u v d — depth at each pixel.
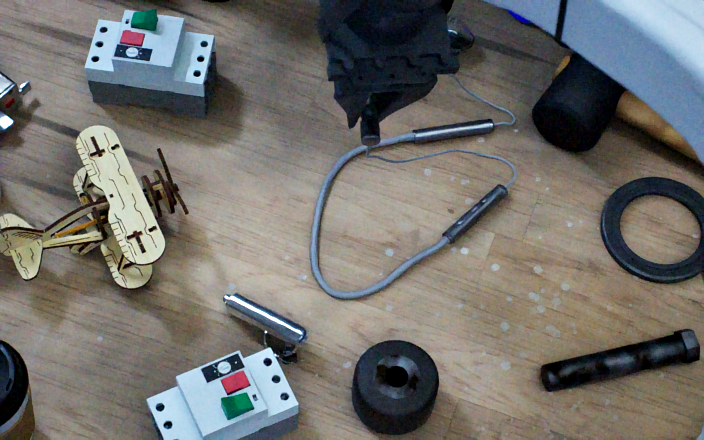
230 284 1.004
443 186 1.047
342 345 0.984
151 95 1.051
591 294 1.008
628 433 0.960
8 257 1.009
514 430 0.958
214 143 1.058
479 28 1.115
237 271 1.009
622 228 1.034
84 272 1.005
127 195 0.969
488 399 0.968
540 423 0.961
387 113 0.895
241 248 1.017
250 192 1.039
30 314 0.988
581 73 1.035
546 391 0.972
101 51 1.036
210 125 1.066
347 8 0.793
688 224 1.038
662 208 1.043
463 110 1.079
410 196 1.042
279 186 1.043
